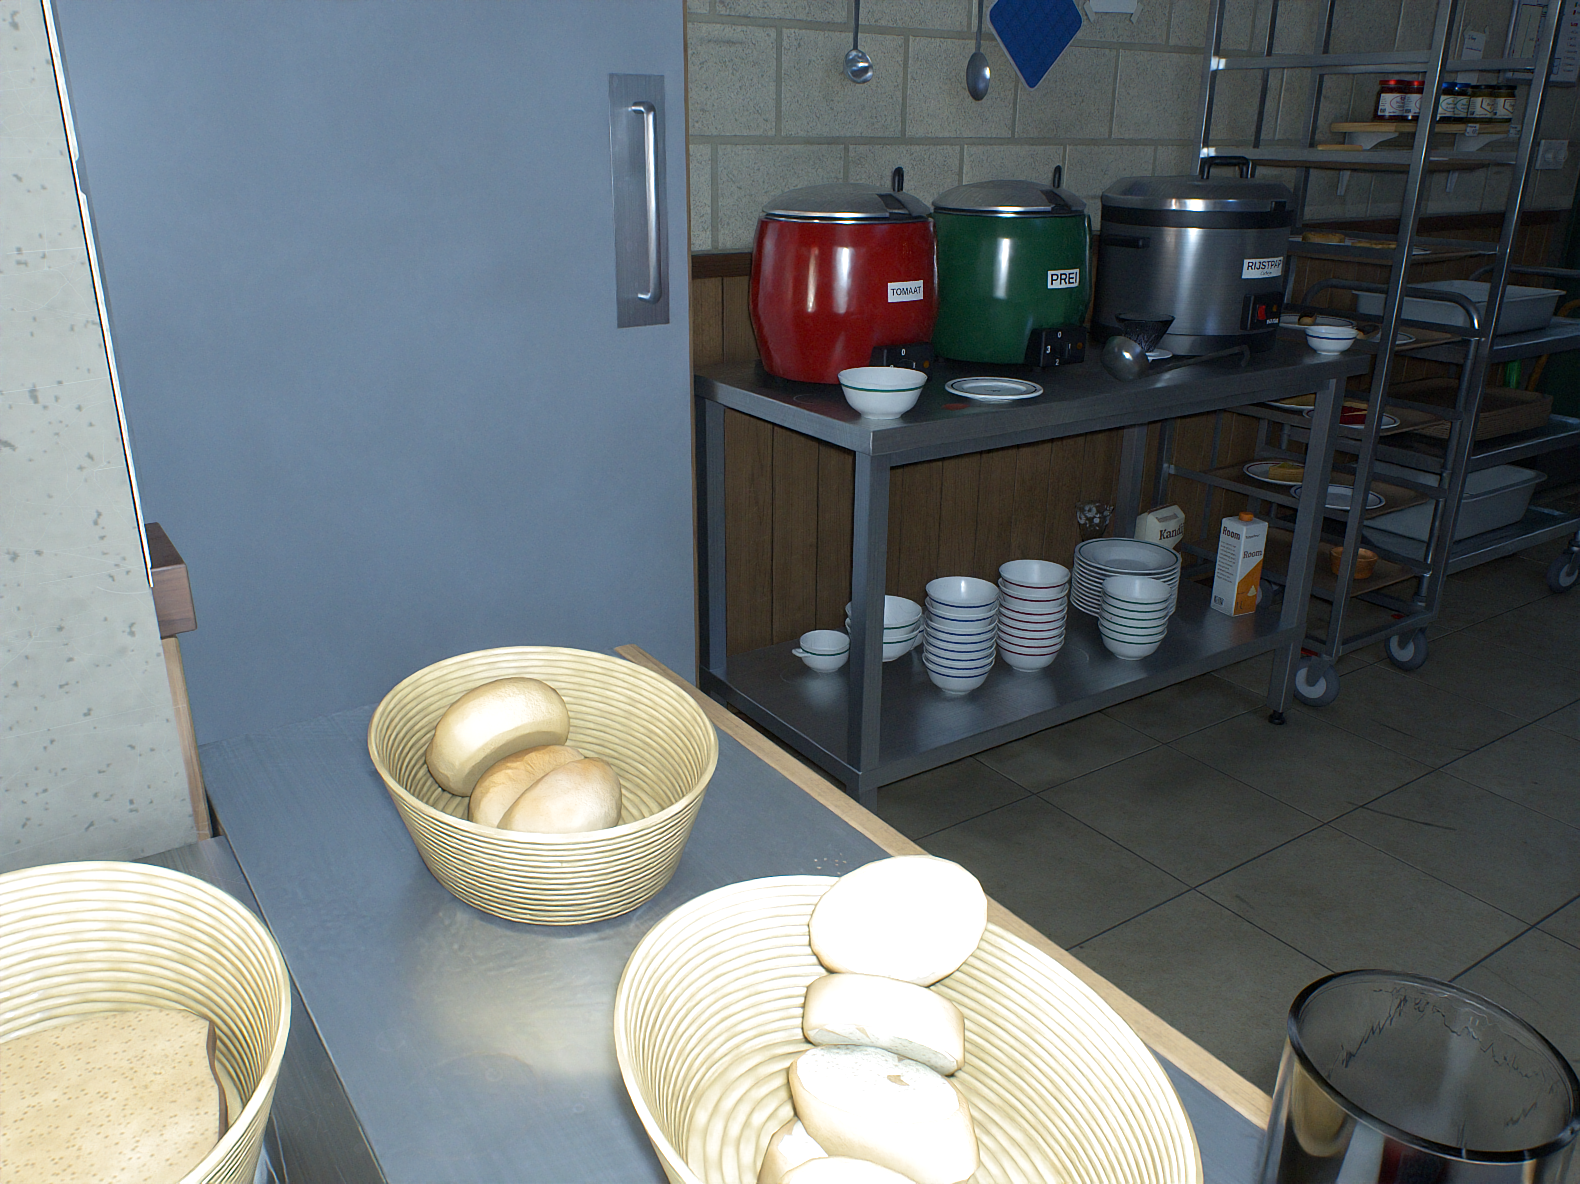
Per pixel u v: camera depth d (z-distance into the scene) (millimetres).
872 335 2015
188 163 1666
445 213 1878
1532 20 3583
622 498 2201
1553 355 4250
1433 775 2620
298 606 1929
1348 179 3328
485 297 1952
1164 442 3110
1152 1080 430
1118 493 3087
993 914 630
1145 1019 557
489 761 689
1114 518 3180
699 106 2200
